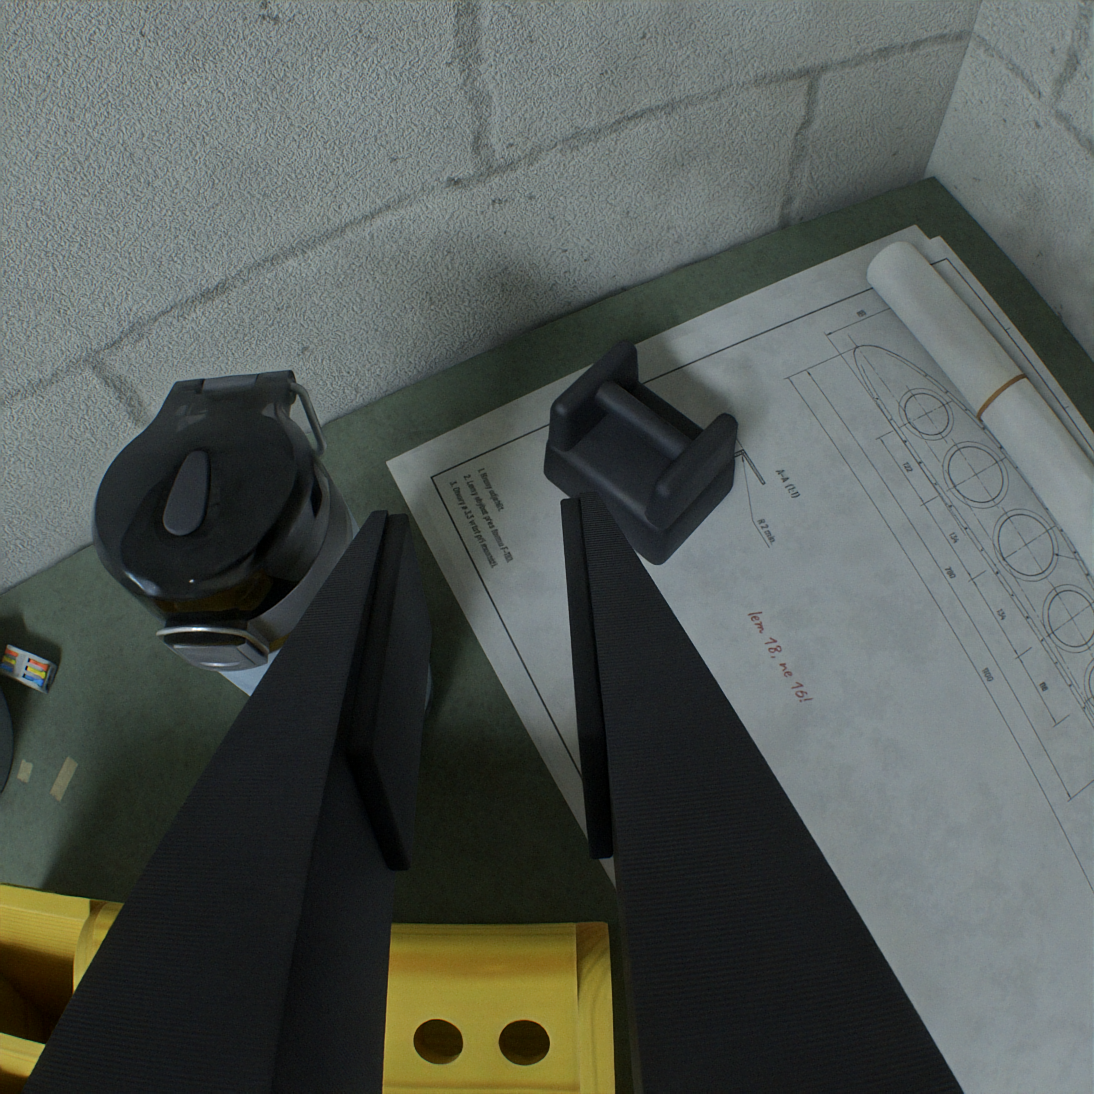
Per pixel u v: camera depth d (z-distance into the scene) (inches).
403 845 2.87
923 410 21.96
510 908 17.77
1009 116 21.13
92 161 13.19
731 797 2.20
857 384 22.31
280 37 13.11
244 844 2.17
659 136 19.72
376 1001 2.50
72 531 21.31
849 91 20.99
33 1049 11.23
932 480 21.18
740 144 21.20
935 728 18.79
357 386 22.60
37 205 13.24
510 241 20.68
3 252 13.59
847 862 17.75
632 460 19.66
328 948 2.14
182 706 19.67
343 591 3.15
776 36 18.20
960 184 24.71
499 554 20.82
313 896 2.10
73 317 15.85
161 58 12.24
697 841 2.09
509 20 15.02
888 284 22.16
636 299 23.58
